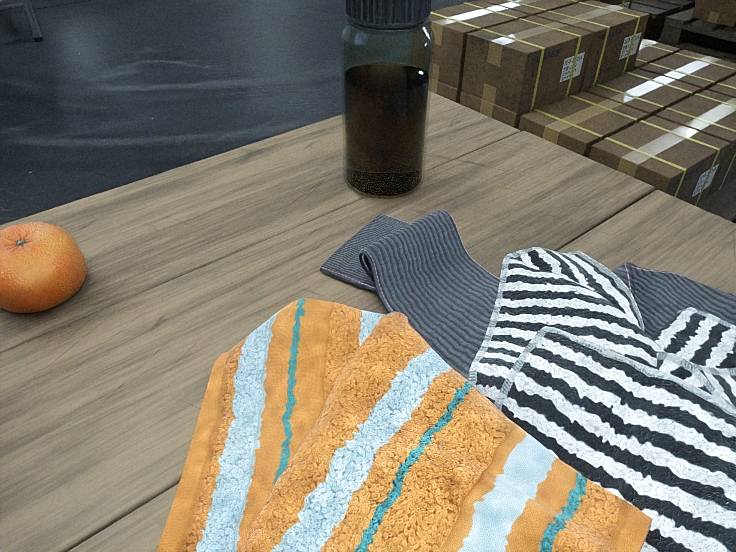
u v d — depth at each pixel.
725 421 0.254
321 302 0.335
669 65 1.962
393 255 0.387
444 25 1.727
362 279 0.400
